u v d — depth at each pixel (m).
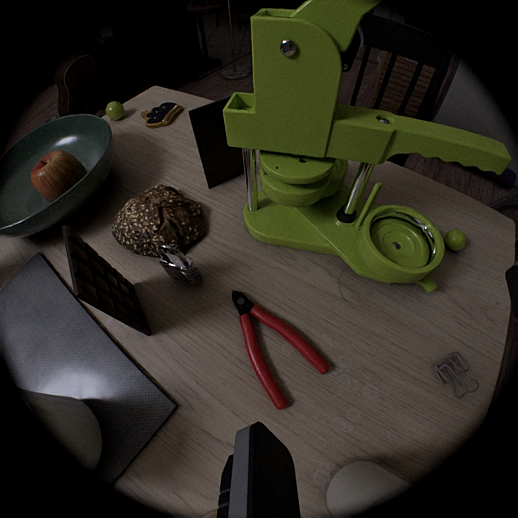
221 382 0.229
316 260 0.296
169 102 0.489
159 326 0.258
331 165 0.222
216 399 0.221
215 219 0.332
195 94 1.992
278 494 0.053
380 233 0.252
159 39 1.556
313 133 0.194
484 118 1.262
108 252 0.308
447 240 0.291
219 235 0.318
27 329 0.248
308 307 0.266
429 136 0.176
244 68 2.195
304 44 0.140
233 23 3.219
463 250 0.299
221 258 0.300
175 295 0.276
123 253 0.307
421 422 0.204
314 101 0.172
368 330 0.252
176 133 0.440
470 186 1.385
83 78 1.396
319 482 0.184
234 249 0.307
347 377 0.229
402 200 0.345
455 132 0.179
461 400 0.210
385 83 0.568
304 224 0.302
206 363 0.238
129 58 1.487
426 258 0.235
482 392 0.211
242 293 0.266
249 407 0.218
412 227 0.254
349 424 0.208
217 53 2.503
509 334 0.918
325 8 0.125
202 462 0.194
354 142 0.194
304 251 0.303
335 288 0.277
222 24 3.210
